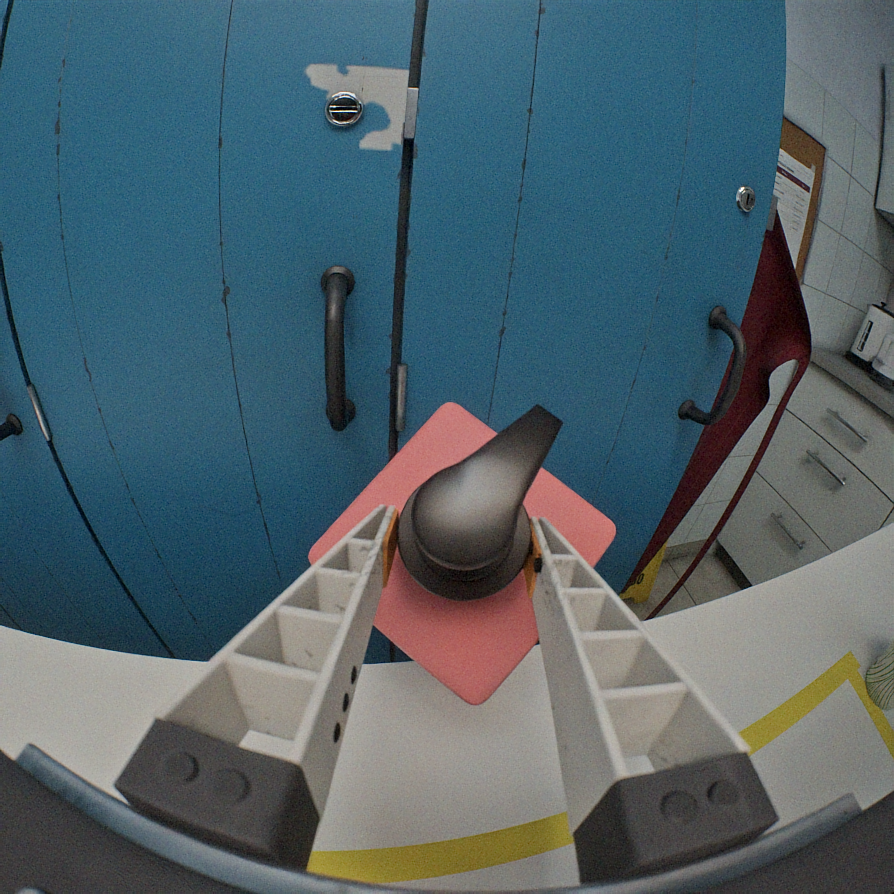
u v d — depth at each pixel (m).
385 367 0.277
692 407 0.333
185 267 0.213
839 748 0.162
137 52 0.127
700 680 0.241
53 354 0.216
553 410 0.319
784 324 0.404
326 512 0.337
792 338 0.395
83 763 0.141
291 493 0.320
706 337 0.305
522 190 0.225
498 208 0.230
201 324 0.235
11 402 0.222
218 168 0.186
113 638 0.403
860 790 0.123
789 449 1.046
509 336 0.279
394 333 0.283
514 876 0.138
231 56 0.148
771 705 0.212
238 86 0.161
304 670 0.052
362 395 0.285
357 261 0.235
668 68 0.180
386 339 0.266
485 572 0.095
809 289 0.862
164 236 0.199
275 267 0.227
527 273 0.256
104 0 0.094
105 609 0.369
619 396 0.323
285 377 0.267
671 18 0.156
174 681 0.212
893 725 0.155
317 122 0.184
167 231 0.198
